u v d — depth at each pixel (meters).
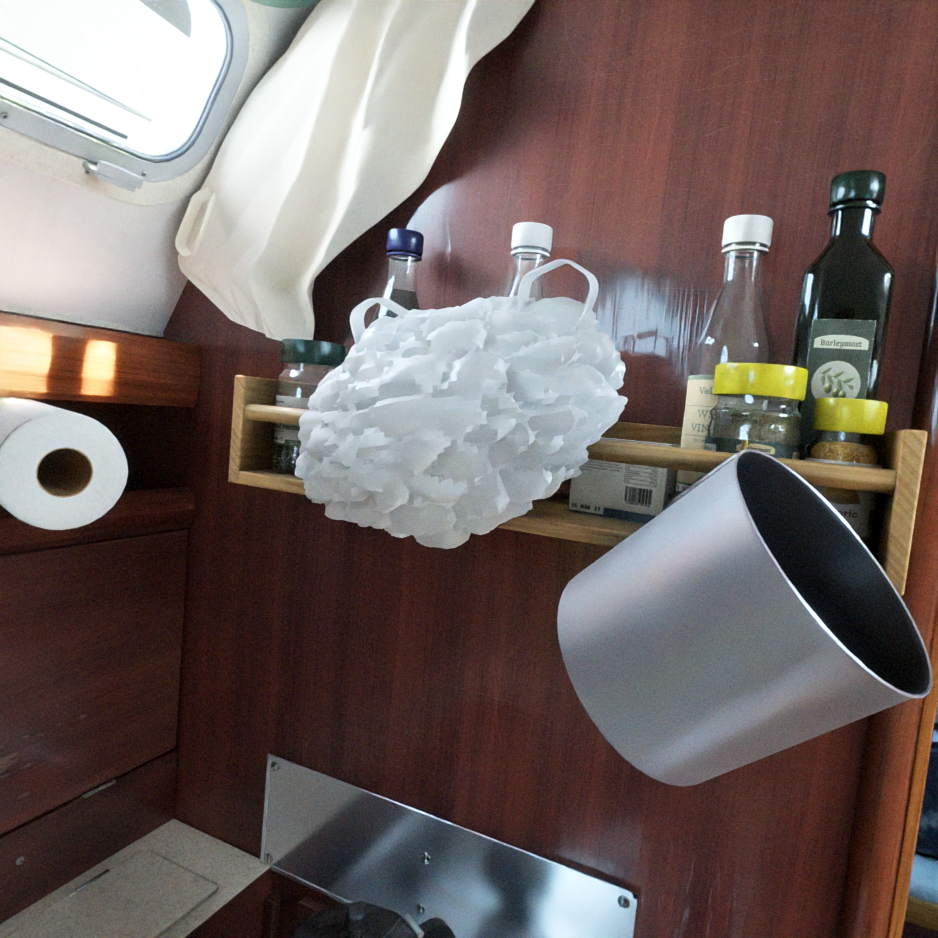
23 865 0.702
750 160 0.565
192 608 0.857
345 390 0.512
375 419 0.484
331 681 0.768
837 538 0.398
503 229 0.661
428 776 0.718
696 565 0.322
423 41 0.661
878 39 0.524
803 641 0.290
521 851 0.667
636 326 0.610
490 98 0.662
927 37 0.511
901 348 0.524
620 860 0.633
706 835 0.599
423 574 0.712
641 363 0.609
